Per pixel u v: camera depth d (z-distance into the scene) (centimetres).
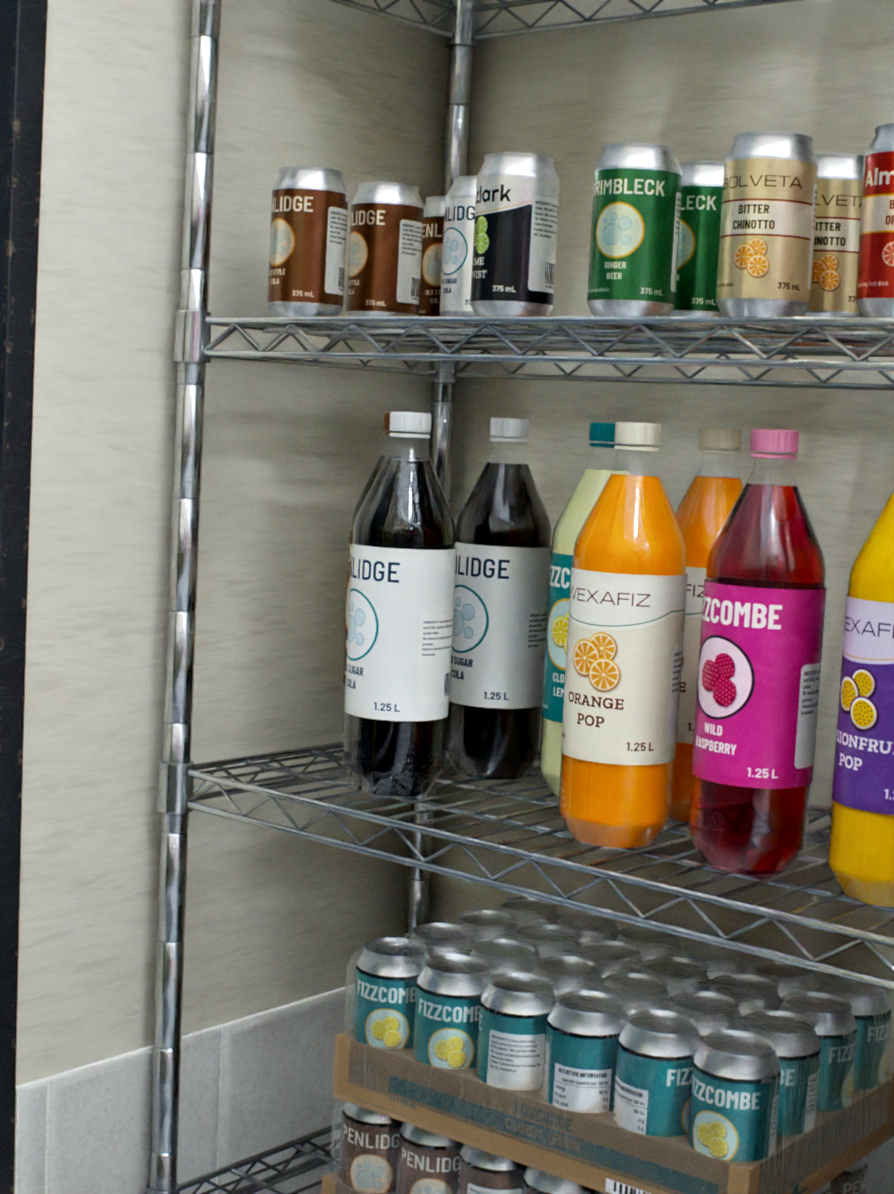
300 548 171.8
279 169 152.0
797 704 125.8
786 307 121.9
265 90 162.1
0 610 144.7
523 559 155.1
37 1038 152.5
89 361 149.7
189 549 154.9
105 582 153.5
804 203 121.5
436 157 181.4
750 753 125.7
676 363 122.4
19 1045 151.1
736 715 125.8
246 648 167.5
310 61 166.2
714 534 141.3
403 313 158.1
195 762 163.9
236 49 158.8
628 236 129.1
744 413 161.8
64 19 144.0
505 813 181.6
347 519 176.6
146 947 161.4
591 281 131.6
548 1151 137.7
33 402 145.7
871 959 155.7
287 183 149.9
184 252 152.7
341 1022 182.5
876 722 118.8
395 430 147.6
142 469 155.4
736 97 160.9
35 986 151.8
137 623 156.8
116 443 152.9
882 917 154.9
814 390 157.1
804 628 125.4
